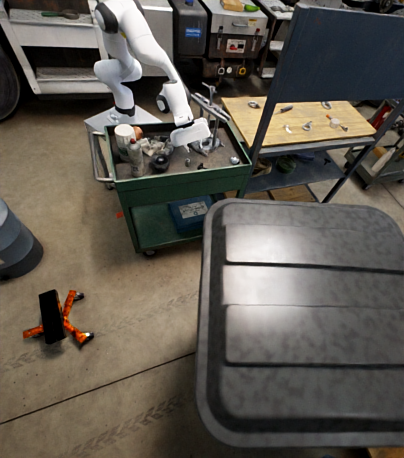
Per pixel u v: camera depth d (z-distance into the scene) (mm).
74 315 1574
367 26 1012
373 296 639
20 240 1490
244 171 1363
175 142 1247
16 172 2088
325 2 2539
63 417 1304
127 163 1270
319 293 621
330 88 1212
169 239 1806
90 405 1348
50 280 1664
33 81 2092
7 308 1533
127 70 1348
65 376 1399
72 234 1870
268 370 517
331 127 1643
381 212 842
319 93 1215
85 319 1572
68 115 2579
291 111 1668
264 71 2834
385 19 1013
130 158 1137
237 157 1439
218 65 2688
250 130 1472
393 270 676
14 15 1782
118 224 1981
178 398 1431
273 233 688
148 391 1425
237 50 2565
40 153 2242
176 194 1331
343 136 1607
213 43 2441
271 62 4109
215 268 659
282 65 1010
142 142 1302
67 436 1267
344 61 1112
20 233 1484
